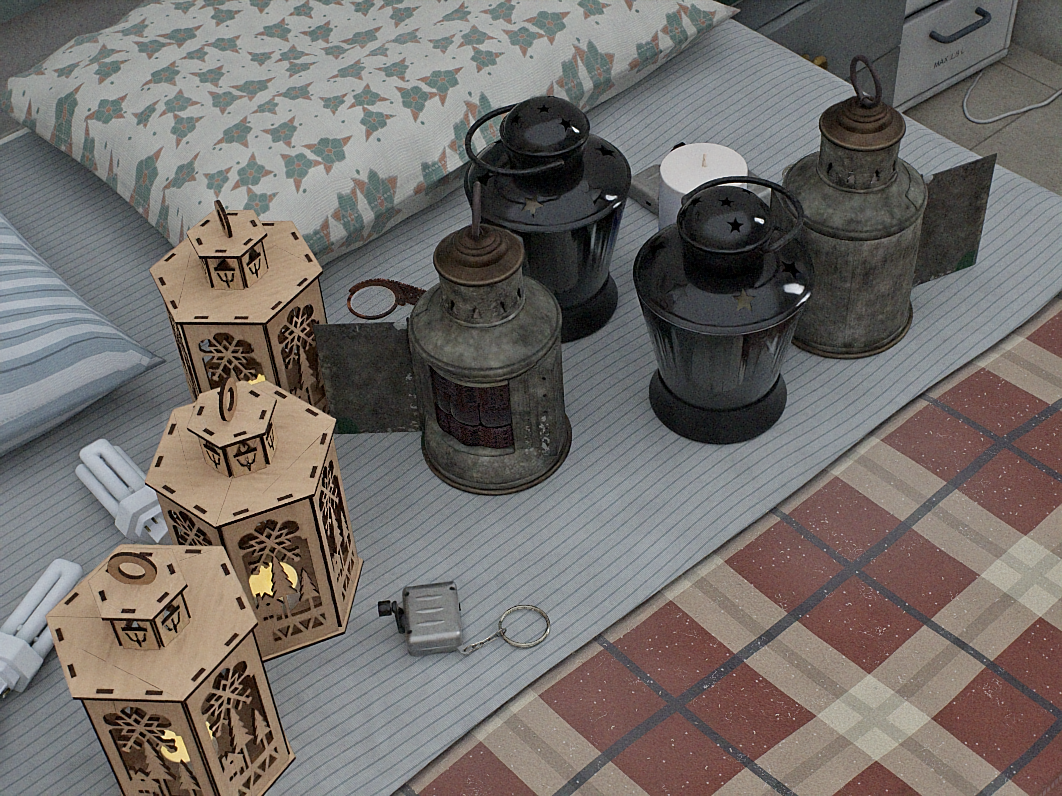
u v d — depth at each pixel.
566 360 1.348
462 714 1.109
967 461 1.234
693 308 1.172
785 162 1.518
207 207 1.357
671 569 1.188
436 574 1.196
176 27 1.533
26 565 1.223
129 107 1.461
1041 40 2.599
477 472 1.237
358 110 1.413
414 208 1.459
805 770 1.053
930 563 1.166
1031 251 1.408
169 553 0.974
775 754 1.062
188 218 1.366
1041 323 1.340
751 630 1.135
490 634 1.155
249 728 1.107
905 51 2.415
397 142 1.404
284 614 1.174
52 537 1.242
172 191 1.391
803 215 1.185
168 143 1.417
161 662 0.962
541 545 1.210
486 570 1.196
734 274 1.176
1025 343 1.324
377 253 1.459
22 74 1.539
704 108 1.577
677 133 1.554
